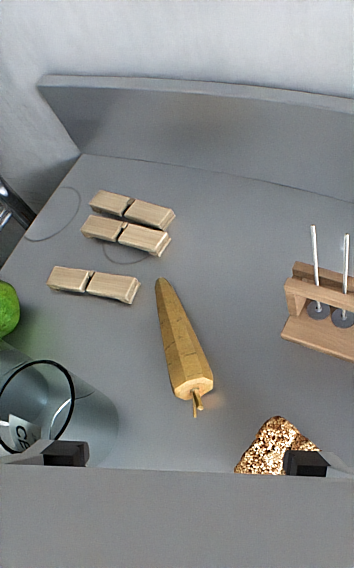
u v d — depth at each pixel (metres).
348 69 0.222
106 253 0.376
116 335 0.355
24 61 0.331
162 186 0.375
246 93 0.259
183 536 0.052
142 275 0.359
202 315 0.336
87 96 0.323
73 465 0.108
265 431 0.287
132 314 0.354
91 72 0.313
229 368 0.322
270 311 0.321
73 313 0.372
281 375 0.310
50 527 0.052
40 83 0.331
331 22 0.202
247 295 0.329
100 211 0.387
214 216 0.351
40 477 0.067
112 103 0.320
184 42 0.252
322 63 0.226
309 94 0.245
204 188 0.361
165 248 0.358
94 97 0.321
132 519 0.055
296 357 0.309
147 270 0.359
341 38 0.207
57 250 0.395
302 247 0.323
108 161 0.403
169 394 0.331
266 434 0.286
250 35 0.229
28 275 0.399
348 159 0.274
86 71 0.314
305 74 0.238
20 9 0.282
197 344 0.312
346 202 0.320
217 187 0.357
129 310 0.356
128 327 0.353
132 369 0.344
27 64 0.333
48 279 0.374
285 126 0.271
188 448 0.320
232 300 0.331
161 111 0.308
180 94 0.282
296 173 0.315
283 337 0.309
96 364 0.355
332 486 0.071
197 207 0.358
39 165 0.508
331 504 0.064
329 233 0.319
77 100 0.333
